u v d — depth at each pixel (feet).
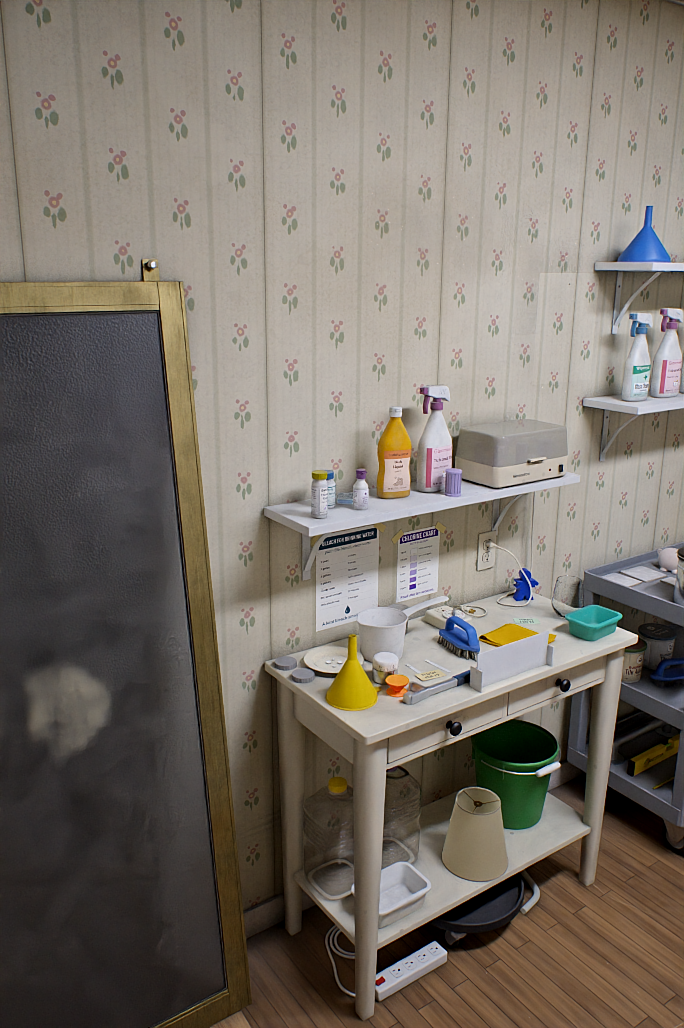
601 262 8.093
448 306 7.243
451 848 7.423
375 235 6.651
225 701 6.852
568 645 7.308
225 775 6.365
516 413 8.023
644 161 8.242
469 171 7.039
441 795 8.680
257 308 6.207
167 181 5.612
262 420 6.448
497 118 7.080
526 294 7.741
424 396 6.918
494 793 7.524
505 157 7.227
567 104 7.495
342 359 6.741
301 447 6.709
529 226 7.569
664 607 8.150
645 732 9.616
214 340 6.069
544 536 8.674
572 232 7.898
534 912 7.869
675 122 8.371
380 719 6.088
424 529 7.679
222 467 6.343
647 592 8.610
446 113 6.772
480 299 7.434
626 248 8.020
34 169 5.131
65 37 5.063
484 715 6.733
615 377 8.743
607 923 7.744
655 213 8.512
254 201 6.000
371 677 6.710
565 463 7.603
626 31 7.703
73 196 5.295
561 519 8.769
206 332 6.019
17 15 4.892
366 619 7.160
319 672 6.785
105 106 5.282
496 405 7.846
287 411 6.558
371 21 6.203
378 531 7.368
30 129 5.068
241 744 7.046
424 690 6.362
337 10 6.029
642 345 8.211
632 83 7.901
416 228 6.862
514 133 7.223
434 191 6.881
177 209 5.694
